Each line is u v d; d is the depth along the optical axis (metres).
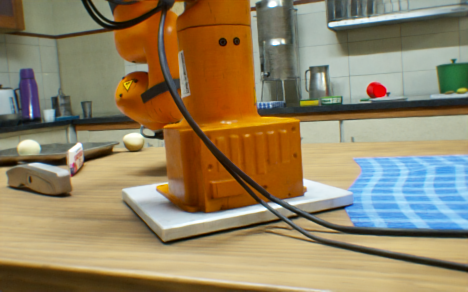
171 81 0.377
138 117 0.733
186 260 0.343
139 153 1.022
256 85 3.011
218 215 0.407
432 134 2.117
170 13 0.690
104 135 2.807
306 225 0.407
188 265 0.332
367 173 0.609
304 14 2.850
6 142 2.480
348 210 0.440
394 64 2.683
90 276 0.339
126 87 0.719
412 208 0.432
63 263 0.355
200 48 0.459
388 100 2.273
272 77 2.668
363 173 0.611
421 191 0.495
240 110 0.468
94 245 0.394
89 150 0.949
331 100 2.326
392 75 2.693
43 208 0.549
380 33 2.695
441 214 0.406
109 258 0.359
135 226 0.443
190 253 0.357
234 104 0.464
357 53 2.754
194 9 0.461
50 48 3.541
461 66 2.357
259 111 2.394
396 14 2.653
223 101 0.461
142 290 0.323
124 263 0.346
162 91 0.676
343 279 0.290
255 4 2.731
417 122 2.136
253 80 0.486
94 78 3.498
